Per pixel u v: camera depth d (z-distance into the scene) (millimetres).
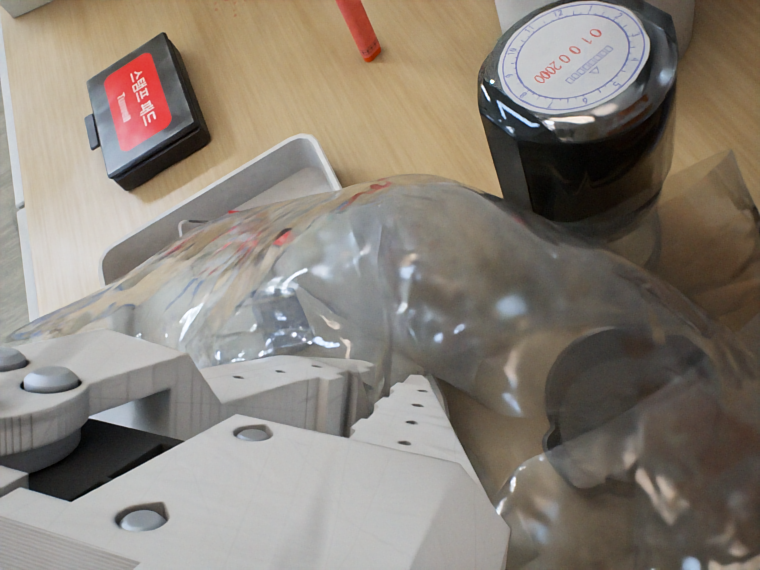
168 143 386
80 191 422
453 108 340
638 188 207
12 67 515
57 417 73
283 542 56
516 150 196
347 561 54
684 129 288
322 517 61
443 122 338
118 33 480
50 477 72
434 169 328
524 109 191
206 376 116
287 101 387
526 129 190
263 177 353
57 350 90
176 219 357
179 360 91
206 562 53
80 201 418
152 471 67
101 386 81
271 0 431
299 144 344
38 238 419
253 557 54
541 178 203
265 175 352
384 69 369
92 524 57
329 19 402
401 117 350
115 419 98
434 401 120
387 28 381
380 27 383
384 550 56
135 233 356
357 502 64
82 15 508
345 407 135
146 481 65
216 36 436
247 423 80
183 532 57
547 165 196
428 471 71
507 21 297
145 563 52
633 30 187
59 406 73
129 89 417
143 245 363
